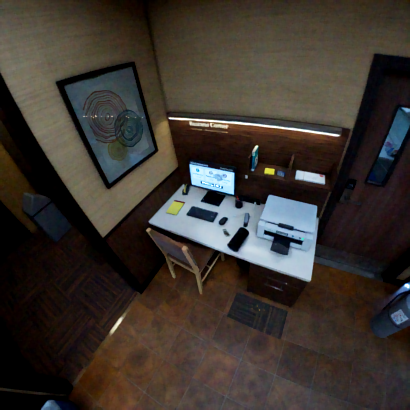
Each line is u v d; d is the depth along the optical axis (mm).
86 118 1098
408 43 739
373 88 950
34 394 987
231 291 1992
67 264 2391
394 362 1242
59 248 2618
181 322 1784
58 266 2369
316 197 1600
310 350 1470
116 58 1163
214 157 1850
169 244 1491
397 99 970
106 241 1470
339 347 1442
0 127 2142
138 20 1205
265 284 1560
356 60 917
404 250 1555
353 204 1557
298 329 1623
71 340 1647
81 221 1233
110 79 1165
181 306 1910
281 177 1464
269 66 1161
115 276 2227
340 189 1451
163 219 1901
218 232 1715
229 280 2092
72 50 903
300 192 1647
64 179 1075
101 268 2324
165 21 1236
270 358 1470
